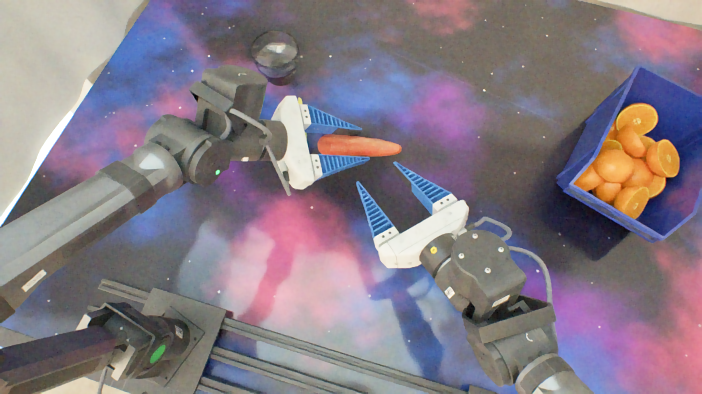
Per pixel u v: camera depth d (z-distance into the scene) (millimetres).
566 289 693
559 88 861
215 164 426
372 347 649
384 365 639
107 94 824
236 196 744
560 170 784
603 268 709
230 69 450
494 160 788
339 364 619
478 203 752
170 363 602
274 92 836
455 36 910
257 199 743
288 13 923
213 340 622
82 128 791
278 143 508
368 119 817
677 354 656
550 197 760
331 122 596
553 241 727
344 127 608
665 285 700
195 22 906
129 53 867
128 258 694
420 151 791
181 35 890
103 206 325
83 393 1404
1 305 268
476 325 389
